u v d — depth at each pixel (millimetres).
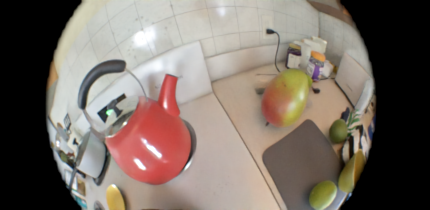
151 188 150
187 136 201
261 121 229
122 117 112
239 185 142
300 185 95
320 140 135
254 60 388
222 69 373
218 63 352
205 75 305
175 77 166
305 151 138
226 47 342
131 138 108
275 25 314
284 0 216
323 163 96
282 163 143
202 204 125
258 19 287
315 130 157
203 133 240
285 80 140
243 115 254
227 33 307
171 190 149
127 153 102
